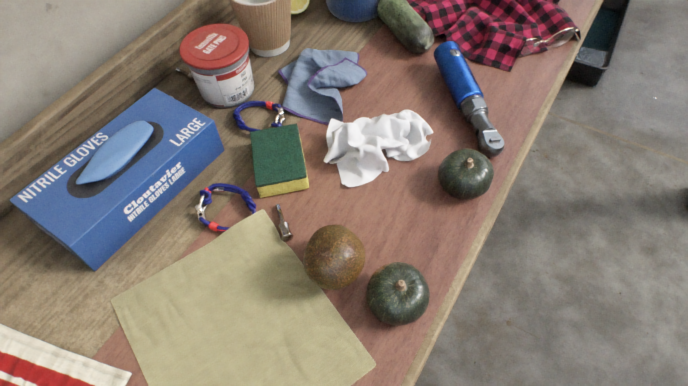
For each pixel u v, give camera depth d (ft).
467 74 2.427
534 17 2.874
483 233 2.082
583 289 5.004
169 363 1.784
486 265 5.179
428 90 2.583
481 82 2.611
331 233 1.790
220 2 2.807
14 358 1.797
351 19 2.897
